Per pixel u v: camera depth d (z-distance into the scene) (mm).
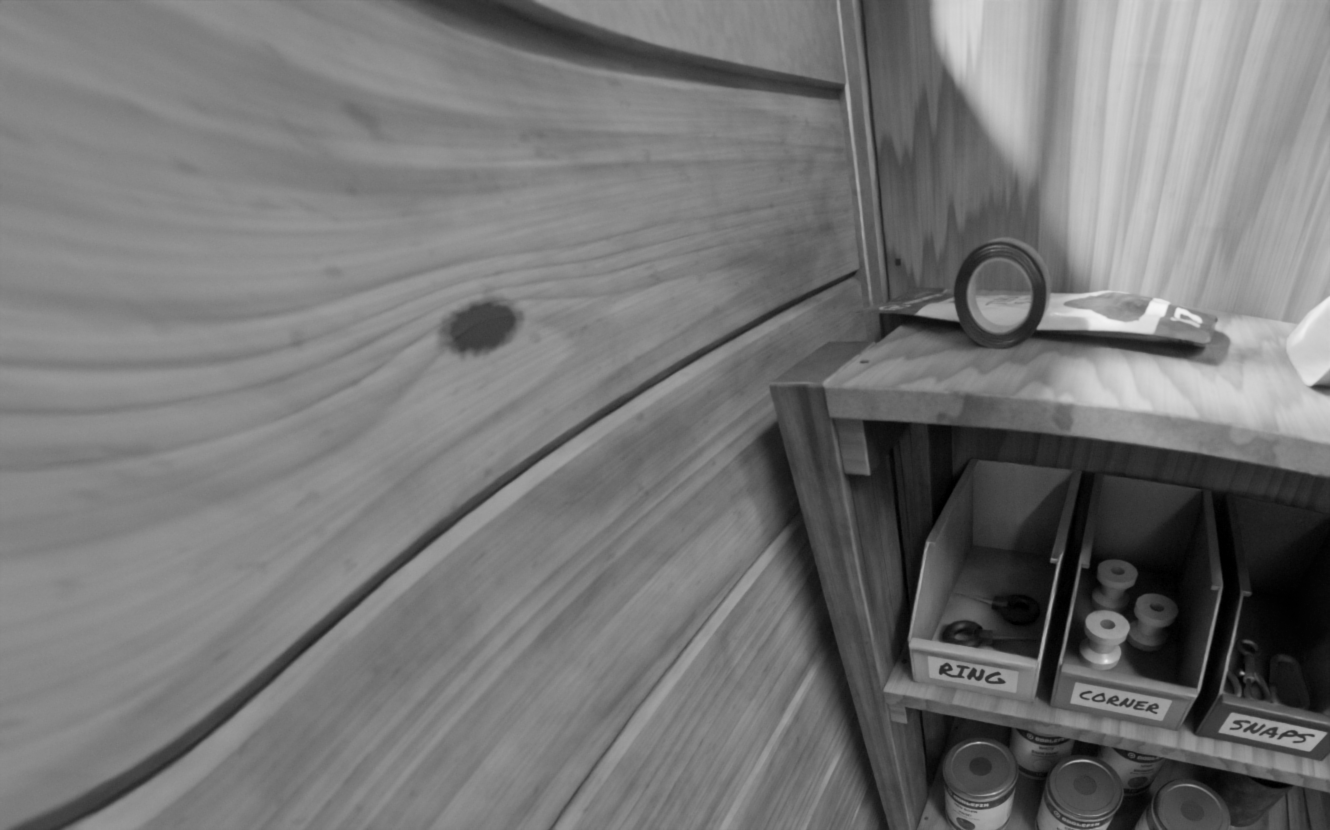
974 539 594
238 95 99
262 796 126
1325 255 312
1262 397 247
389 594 152
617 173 175
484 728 198
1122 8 243
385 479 139
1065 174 318
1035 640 505
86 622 93
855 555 361
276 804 130
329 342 115
